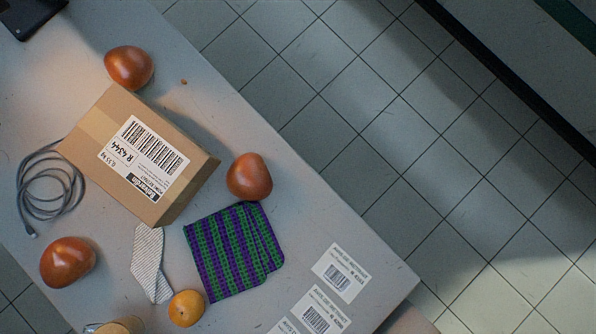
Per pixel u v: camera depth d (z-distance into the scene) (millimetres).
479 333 1511
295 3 1698
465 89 1649
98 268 648
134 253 647
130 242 654
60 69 696
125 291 643
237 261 640
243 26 1682
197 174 589
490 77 1657
